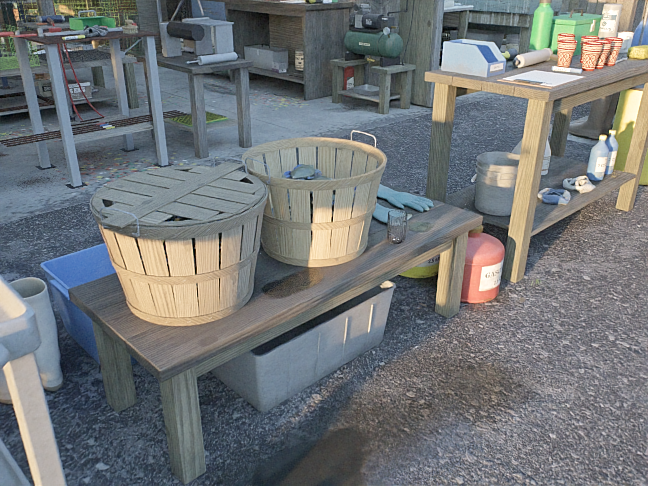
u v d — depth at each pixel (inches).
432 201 93.22
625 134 146.41
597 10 356.63
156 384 78.68
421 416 73.42
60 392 77.18
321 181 66.43
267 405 73.56
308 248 71.89
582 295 100.19
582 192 119.13
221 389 77.84
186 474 63.43
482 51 103.17
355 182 68.05
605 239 120.14
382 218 85.14
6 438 69.88
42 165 156.89
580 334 89.83
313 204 68.31
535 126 92.57
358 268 73.03
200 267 58.03
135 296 61.21
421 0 210.67
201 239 56.26
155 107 152.99
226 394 76.97
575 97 98.97
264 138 184.77
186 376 59.01
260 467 65.93
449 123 105.69
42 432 36.07
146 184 69.05
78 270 88.47
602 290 101.74
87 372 80.87
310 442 69.34
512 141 183.52
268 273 71.73
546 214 109.18
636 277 105.97
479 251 94.79
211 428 71.44
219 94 242.44
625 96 144.89
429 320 92.93
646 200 139.55
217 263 58.74
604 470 66.14
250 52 258.16
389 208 90.51
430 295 99.79
